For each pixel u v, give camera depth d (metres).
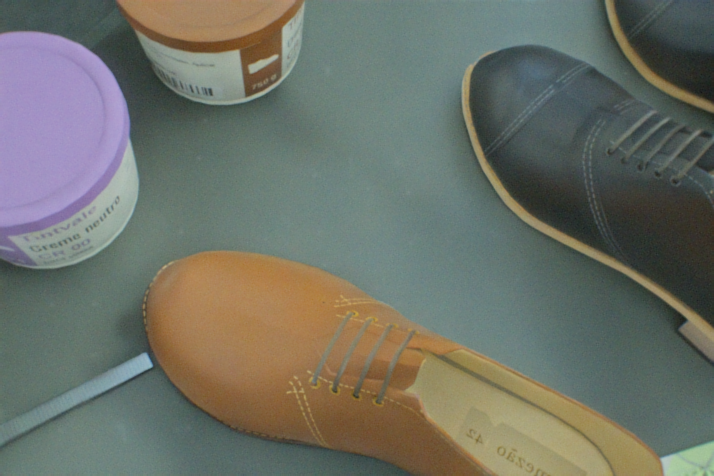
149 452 0.481
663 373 0.507
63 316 0.510
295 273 0.474
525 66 0.531
